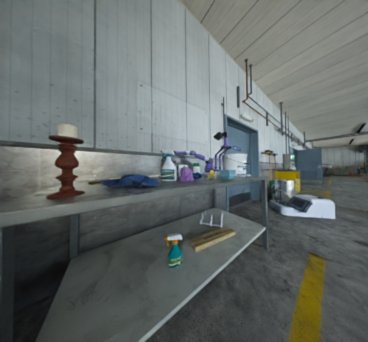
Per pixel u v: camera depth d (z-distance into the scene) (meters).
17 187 0.575
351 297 0.614
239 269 0.789
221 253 0.677
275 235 1.184
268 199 2.543
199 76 1.405
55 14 0.670
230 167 0.936
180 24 1.241
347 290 0.649
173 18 1.186
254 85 2.435
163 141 1.082
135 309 0.410
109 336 0.344
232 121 1.913
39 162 0.620
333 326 0.503
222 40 1.627
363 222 1.448
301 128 5.292
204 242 0.738
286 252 0.945
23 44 0.597
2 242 0.198
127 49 0.907
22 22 0.597
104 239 0.787
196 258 0.641
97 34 0.790
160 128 1.066
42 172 0.626
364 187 3.966
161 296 0.451
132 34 0.933
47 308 0.576
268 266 0.811
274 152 3.176
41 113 0.629
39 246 0.613
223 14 1.353
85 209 0.255
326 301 0.597
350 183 4.982
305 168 4.864
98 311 0.405
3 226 0.191
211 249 0.711
